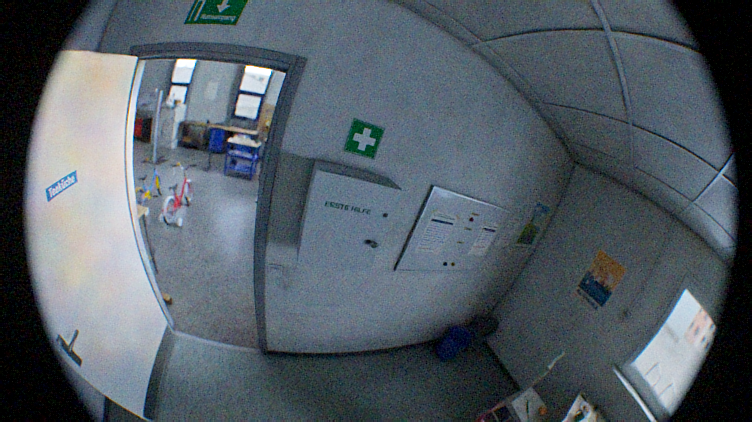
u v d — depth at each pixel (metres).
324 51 0.659
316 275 1.116
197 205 2.652
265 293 1.063
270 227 0.910
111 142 0.328
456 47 0.789
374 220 0.880
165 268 1.413
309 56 0.651
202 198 2.885
